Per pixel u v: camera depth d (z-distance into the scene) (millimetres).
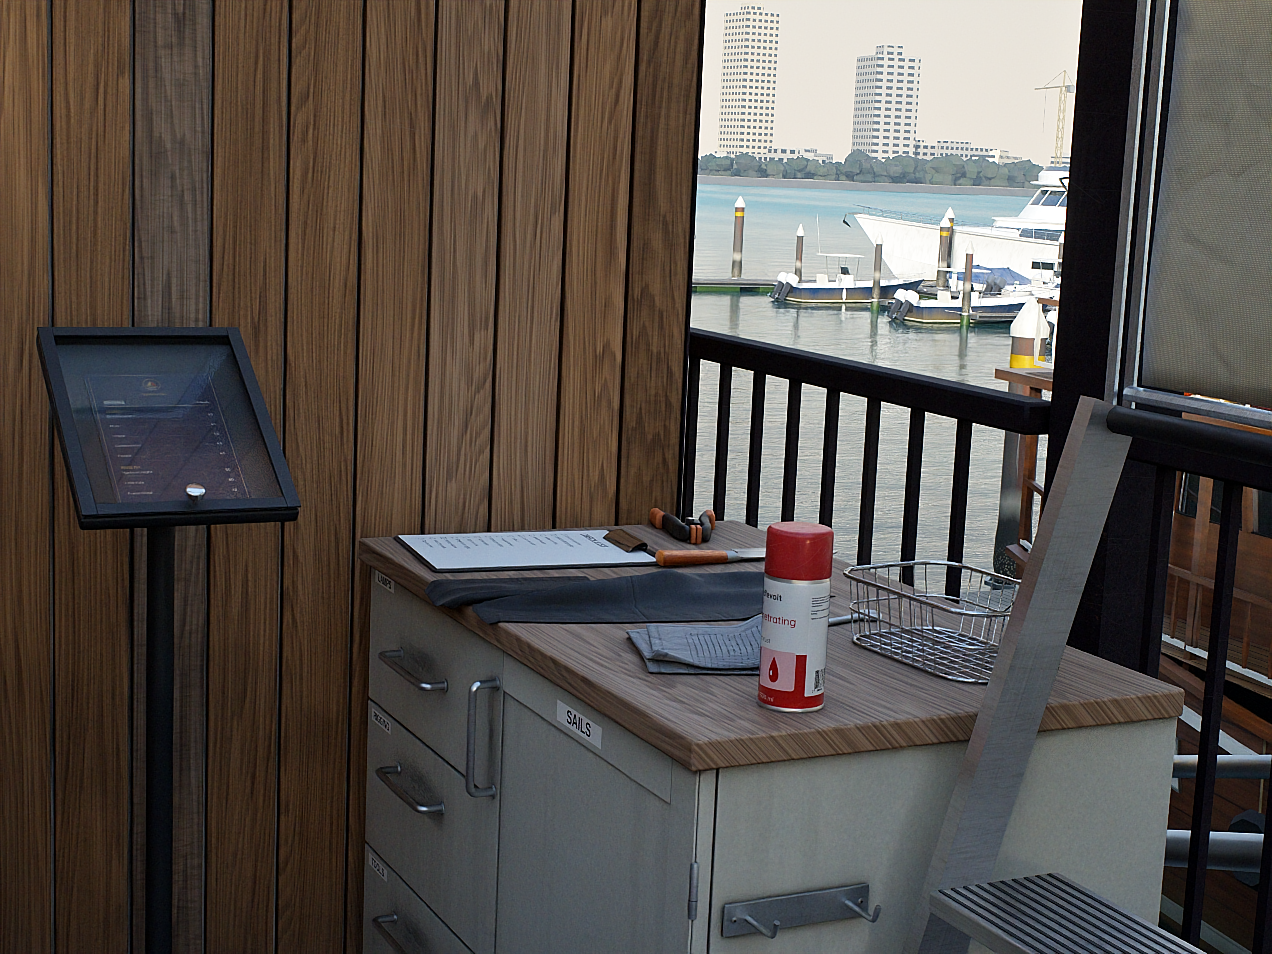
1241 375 2029
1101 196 2225
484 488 2723
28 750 2500
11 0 2342
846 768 1844
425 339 2665
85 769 2537
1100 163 2225
